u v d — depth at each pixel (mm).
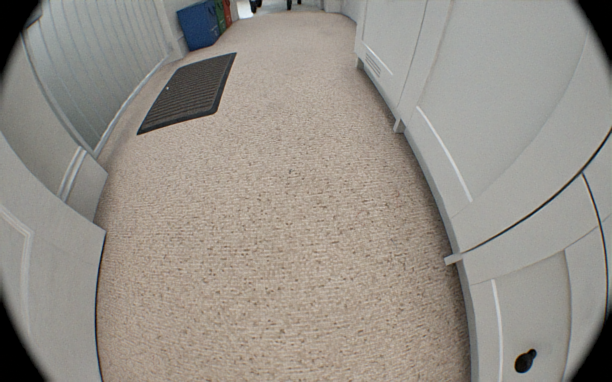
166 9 684
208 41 1015
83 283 244
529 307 117
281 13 1531
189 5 924
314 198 444
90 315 226
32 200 120
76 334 145
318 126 565
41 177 189
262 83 706
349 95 653
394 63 453
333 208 431
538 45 76
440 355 248
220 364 257
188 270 355
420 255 368
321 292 340
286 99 640
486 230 227
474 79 215
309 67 772
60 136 260
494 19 124
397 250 377
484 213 233
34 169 159
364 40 603
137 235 388
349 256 376
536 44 78
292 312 321
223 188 459
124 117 681
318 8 1683
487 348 164
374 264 365
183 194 451
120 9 542
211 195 450
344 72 748
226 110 621
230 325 302
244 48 951
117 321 261
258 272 360
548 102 96
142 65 996
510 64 136
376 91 673
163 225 406
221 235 398
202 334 287
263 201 441
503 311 165
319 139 537
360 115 593
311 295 338
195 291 333
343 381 245
